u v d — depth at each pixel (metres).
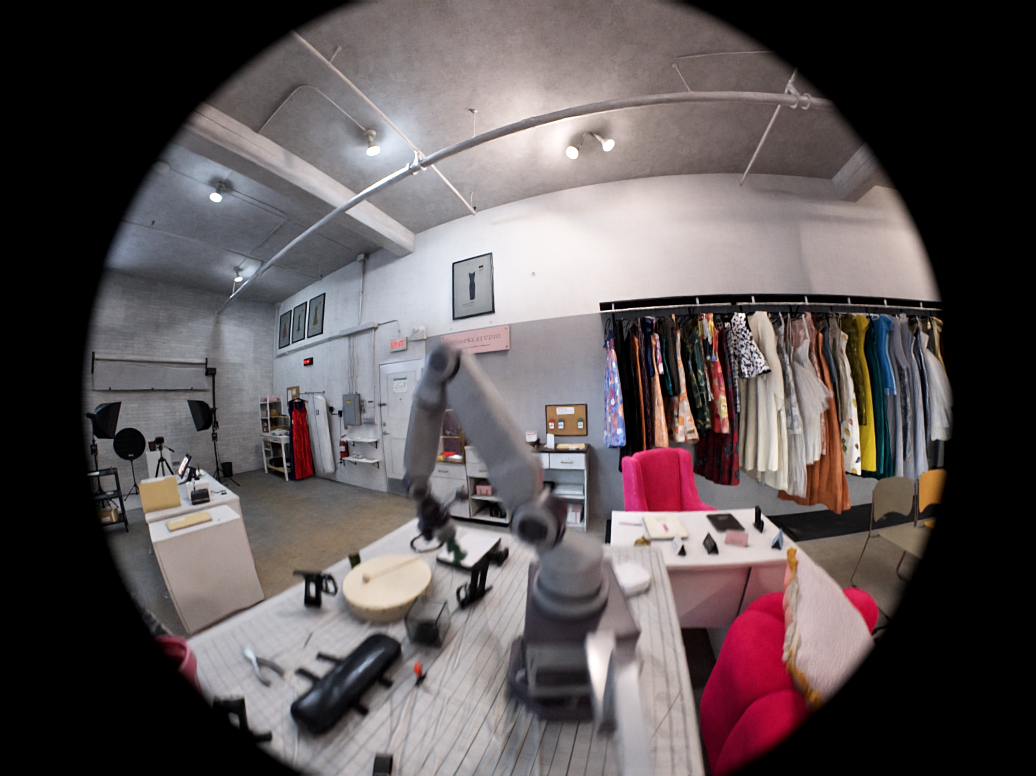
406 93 1.469
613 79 1.396
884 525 1.305
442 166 2.452
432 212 3.290
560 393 3.075
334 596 0.577
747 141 1.704
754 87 1.103
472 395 0.414
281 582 1.579
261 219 2.524
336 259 4.086
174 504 1.159
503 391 3.313
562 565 0.347
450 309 3.555
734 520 1.152
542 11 0.869
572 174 2.677
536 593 0.367
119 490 1.501
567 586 0.340
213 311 3.967
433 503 0.497
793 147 1.543
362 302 4.185
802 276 2.051
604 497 2.921
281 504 3.179
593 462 2.961
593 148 2.242
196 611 0.858
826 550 1.403
